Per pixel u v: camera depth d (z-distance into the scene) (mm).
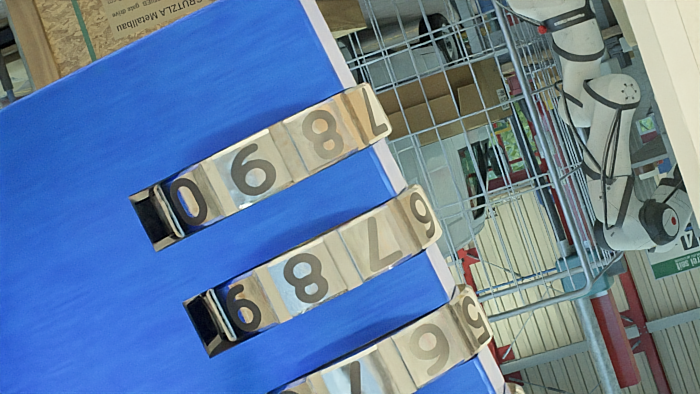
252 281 120
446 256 17132
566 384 25767
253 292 120
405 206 122
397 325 121
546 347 25788
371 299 121
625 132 4391
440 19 19001
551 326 25708
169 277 121
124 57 120
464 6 8661
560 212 13666
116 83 120
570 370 25732
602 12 8542
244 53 120
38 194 121
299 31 121
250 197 119
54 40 5110
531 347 25844
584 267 5976
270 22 121
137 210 124
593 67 4453
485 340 124
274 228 121
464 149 18231
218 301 122
